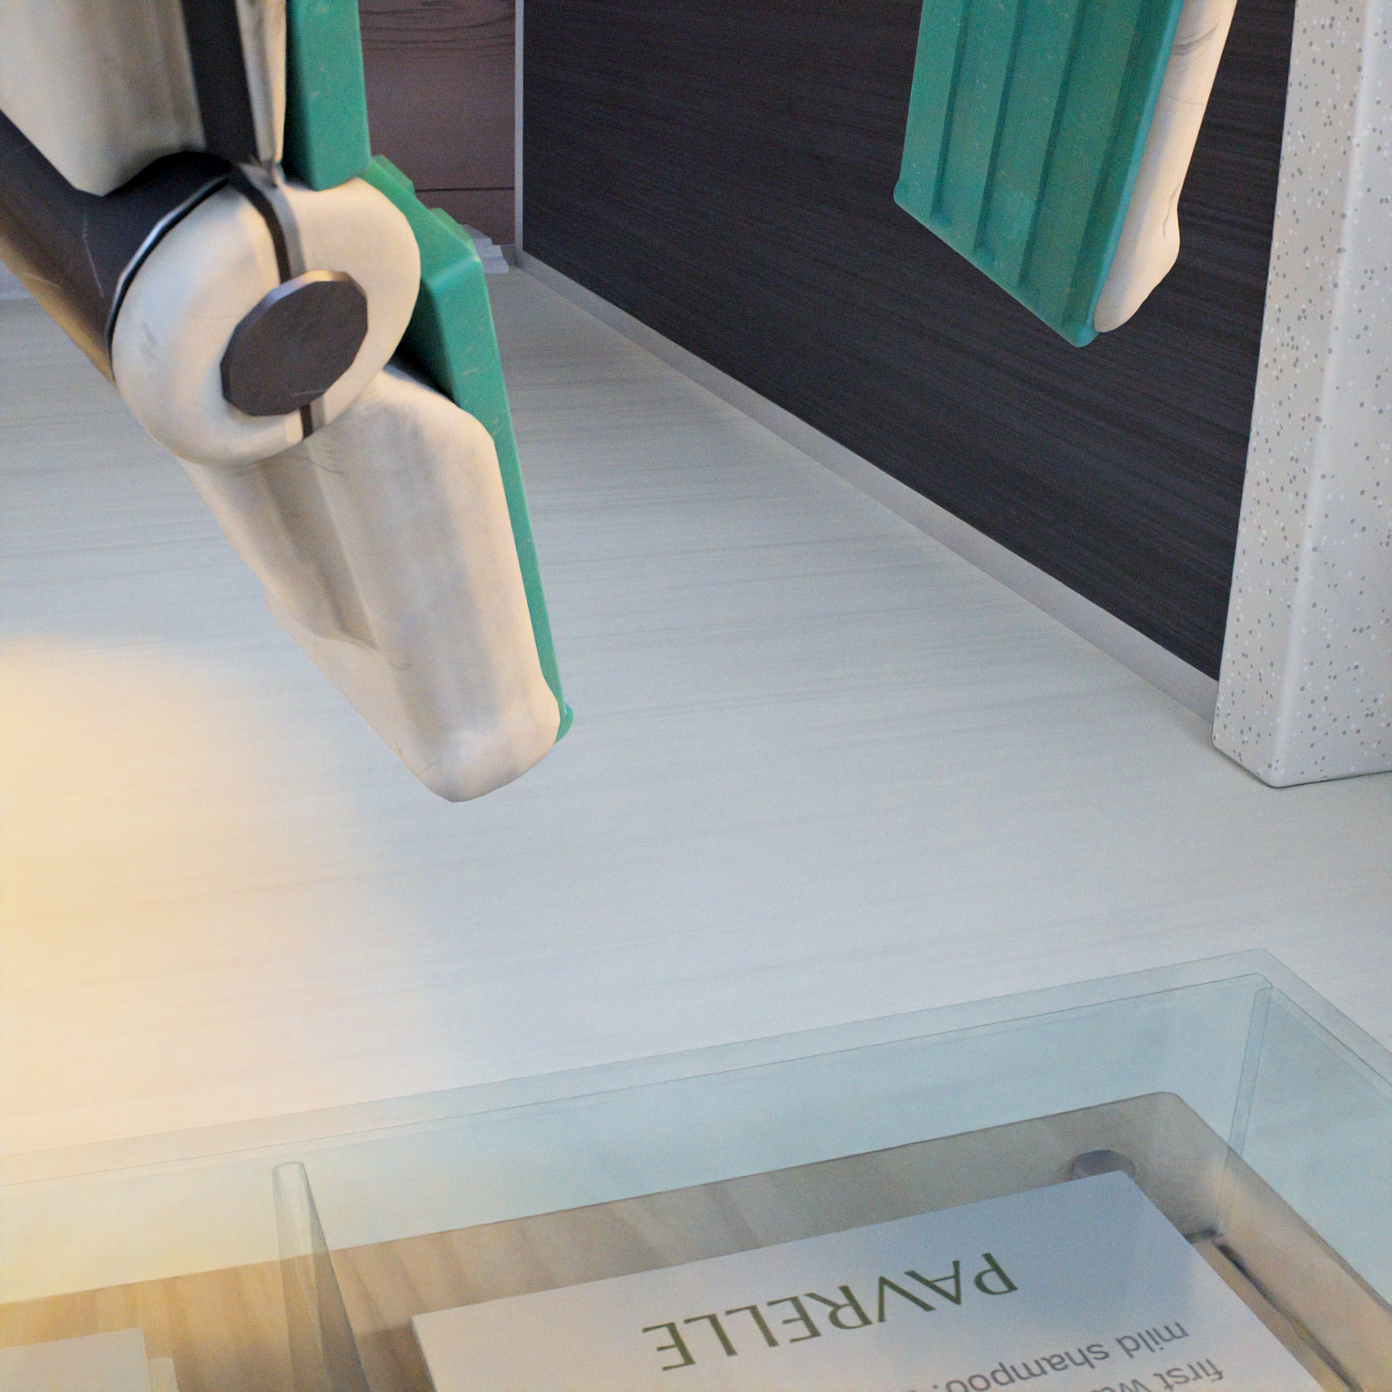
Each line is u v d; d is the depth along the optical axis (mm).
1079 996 370
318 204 90
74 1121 319
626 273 933
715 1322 232
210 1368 245
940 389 628
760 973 375
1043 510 573
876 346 671
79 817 428
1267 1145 324
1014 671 532
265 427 98
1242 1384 223
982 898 407
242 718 484
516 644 135
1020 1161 295
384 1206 302
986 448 603
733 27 764
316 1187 306
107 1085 330
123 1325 252
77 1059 337
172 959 371
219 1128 319
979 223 172
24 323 955
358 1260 268
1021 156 161
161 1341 249
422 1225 298
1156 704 513
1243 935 394
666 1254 272
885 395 669
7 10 83
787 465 727
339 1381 244
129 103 86
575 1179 311
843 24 665
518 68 1085
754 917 396
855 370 690
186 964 370
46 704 489
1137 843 433
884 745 481
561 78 1004
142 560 600
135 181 90
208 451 97
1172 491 506
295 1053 342
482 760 144
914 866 420
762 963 379
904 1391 221
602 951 381
